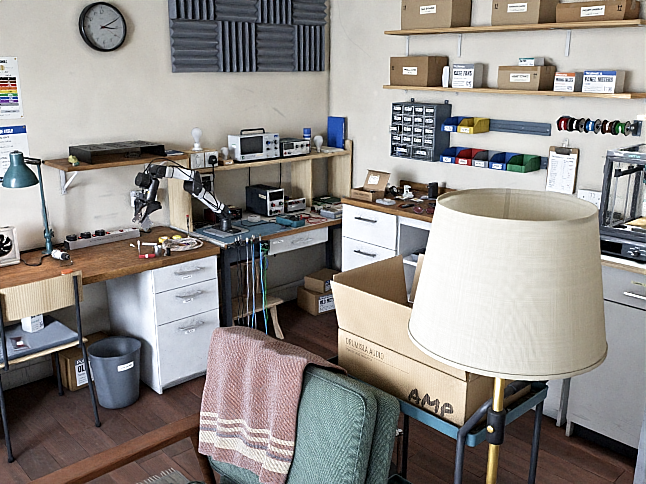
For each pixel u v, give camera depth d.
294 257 4.670
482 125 3.607
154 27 3.586
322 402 1.680
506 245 0.965
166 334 3.302
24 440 2.957
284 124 4.359
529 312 0.968
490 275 0.979
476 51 3.642
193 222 3.936
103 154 3.531
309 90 4.450
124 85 3.535
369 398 1.623
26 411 3.202
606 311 2.730
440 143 3.829
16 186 2.723
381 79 4.200
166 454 2.857
